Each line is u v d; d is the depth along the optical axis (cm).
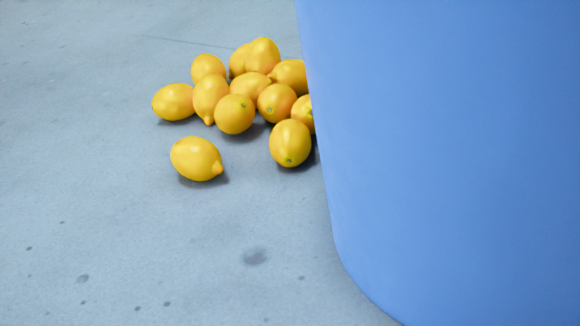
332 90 59.7
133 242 87.7
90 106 121.0
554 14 43.3
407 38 49.0
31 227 94.0
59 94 127.0
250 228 86.2
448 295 62.2
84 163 105.5
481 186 53.1
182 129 109.1
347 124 59.9
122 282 81.8
